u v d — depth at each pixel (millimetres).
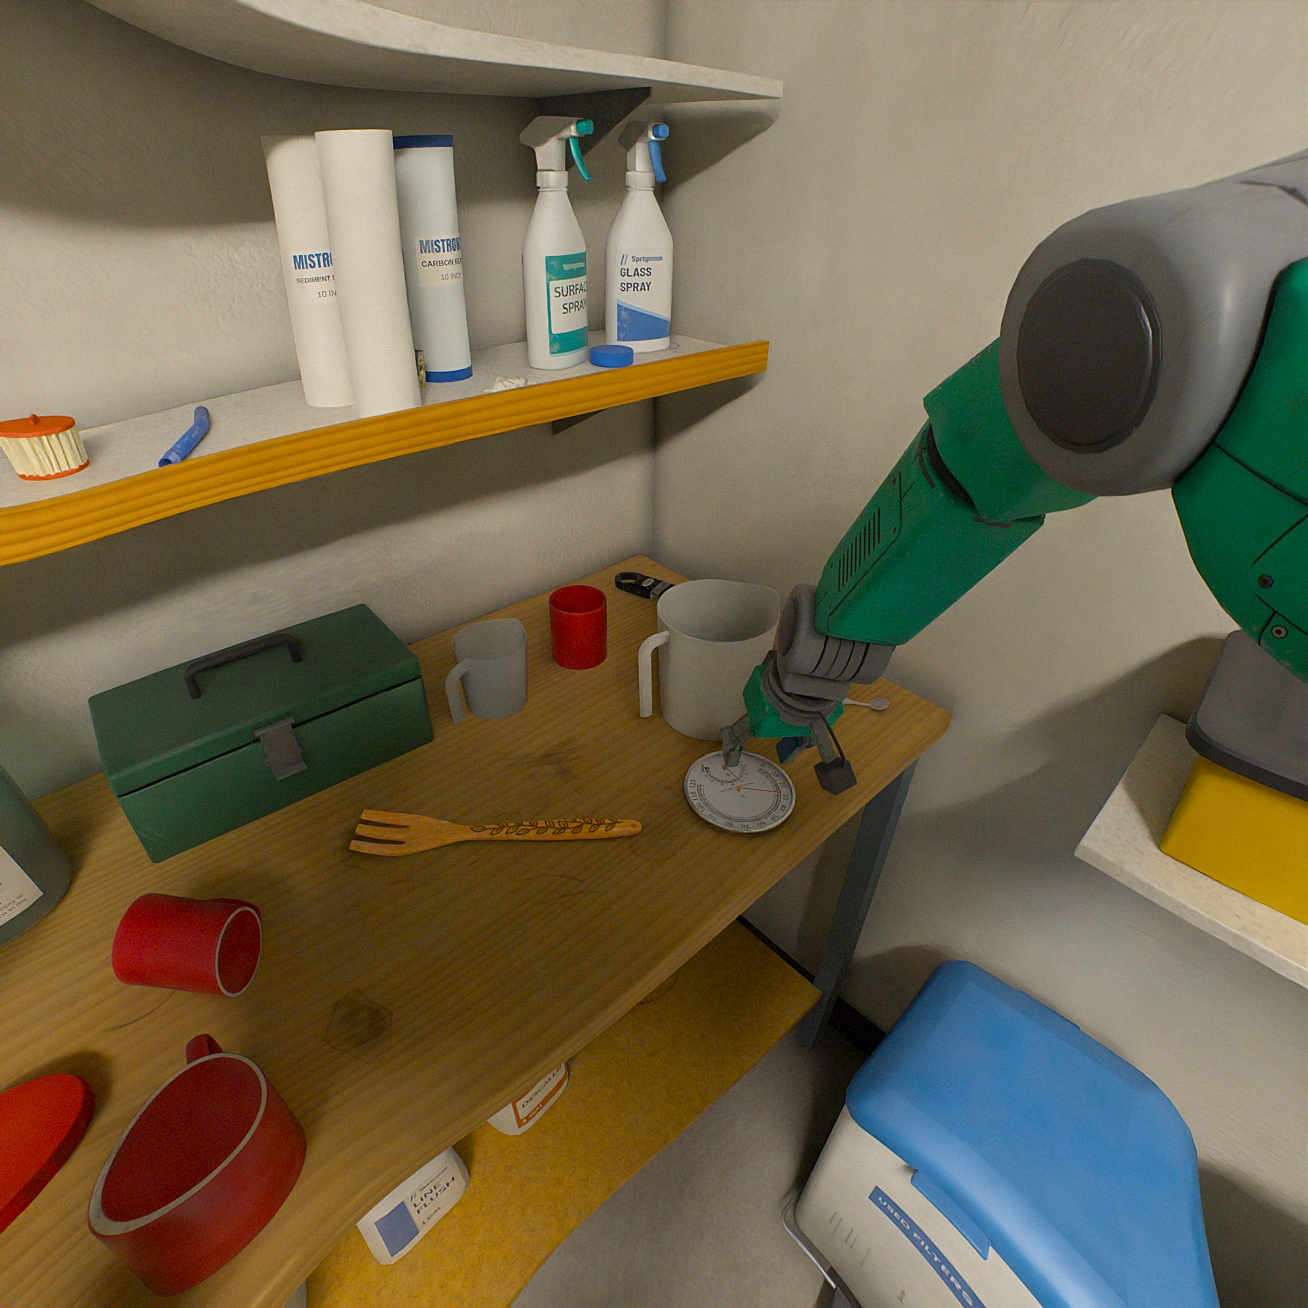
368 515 935
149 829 692
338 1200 475
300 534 885
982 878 1052
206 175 651
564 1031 592
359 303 615
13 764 753
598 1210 1172
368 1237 887
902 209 780
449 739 891
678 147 966
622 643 1075
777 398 1010
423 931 669
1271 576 197
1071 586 803
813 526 1045
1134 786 670
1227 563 210
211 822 737
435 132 775
